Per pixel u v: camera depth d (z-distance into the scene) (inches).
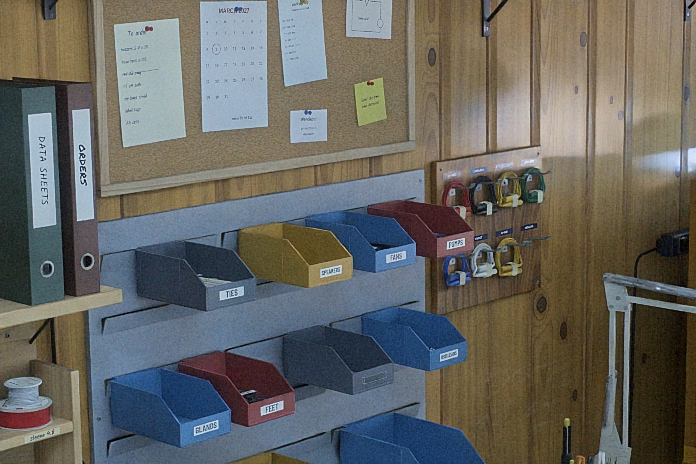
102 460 99.08
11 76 91.62
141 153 98.70
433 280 121.14
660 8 140.38
